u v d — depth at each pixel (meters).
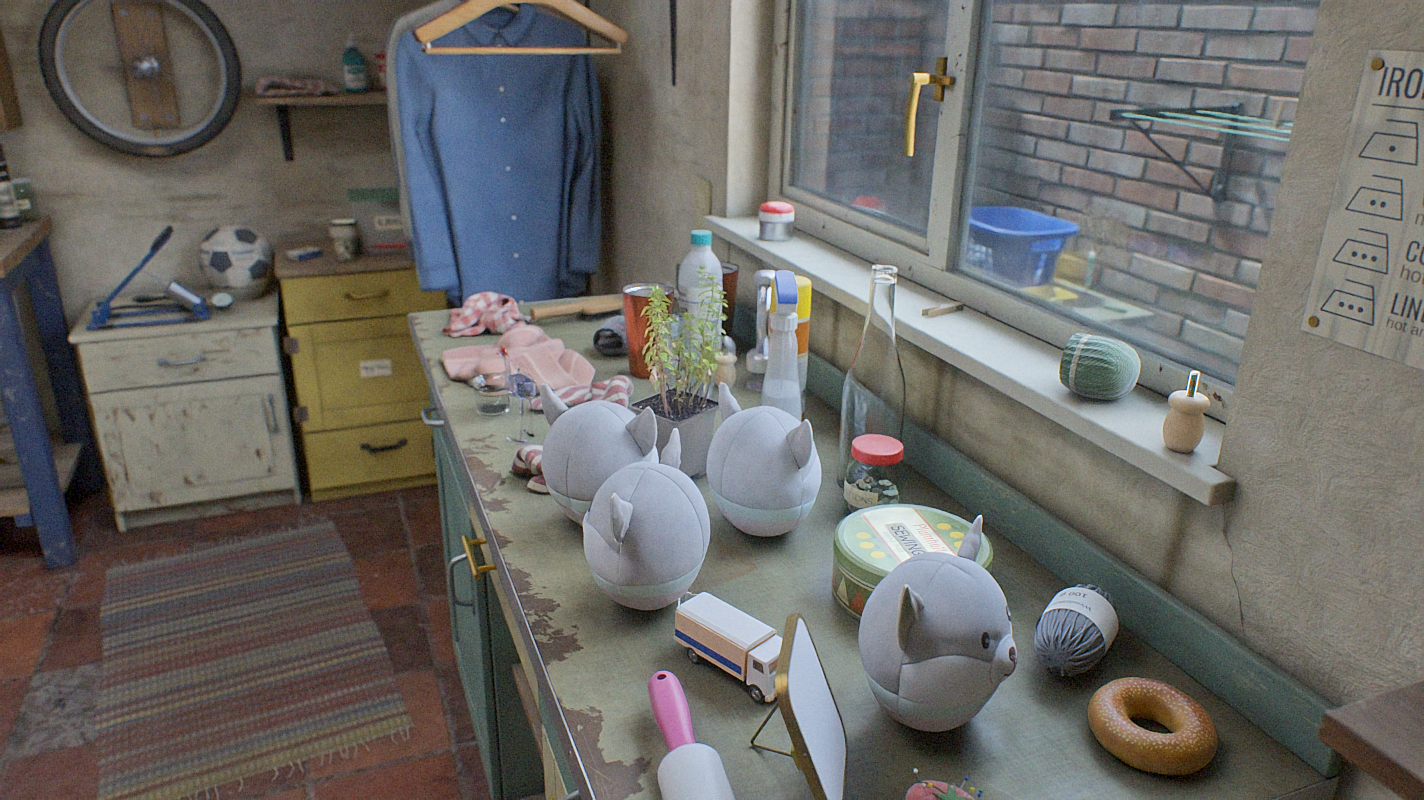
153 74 2.817
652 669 0.950
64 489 2.807
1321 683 0.846
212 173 3.075
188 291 2.856
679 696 0.858
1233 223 2.733
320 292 2.921
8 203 2.718
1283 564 0.866
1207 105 2.764
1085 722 0.888
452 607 2.180
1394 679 0.785
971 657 0.805
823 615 1.038
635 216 2.498
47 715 2.205
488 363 1.619
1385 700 0.643
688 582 1.010
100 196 2.986
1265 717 0.875
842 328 1.560
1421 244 0.724
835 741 0.818
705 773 0.752
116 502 2.905
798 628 0.803
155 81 2.917
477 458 1.381
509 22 2.376
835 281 1.522
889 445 1.208
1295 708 0.845
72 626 2.516
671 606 1.049
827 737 0.798
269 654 2.412
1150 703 0.876
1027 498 1.162
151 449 2.887
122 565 2.788
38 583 2.696
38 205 2.936
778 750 0.833
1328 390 0.807
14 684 2.302
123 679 2.317
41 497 2.690
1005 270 3.151
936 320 1.341
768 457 1.108
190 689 2.287
